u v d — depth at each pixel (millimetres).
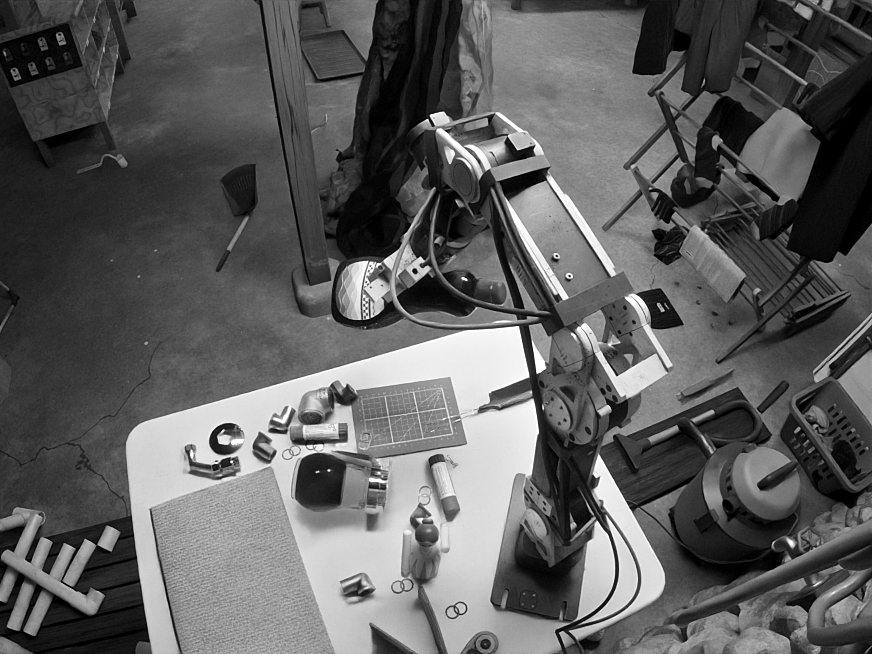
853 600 785
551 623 715
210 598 698
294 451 871
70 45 2365
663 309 2272
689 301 2319
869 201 1385
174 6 4365
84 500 1666
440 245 607
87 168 2792
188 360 2044
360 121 2390
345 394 915
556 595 731
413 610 724
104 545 1454
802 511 1710
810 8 1397
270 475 822
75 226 2508
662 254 2439
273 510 787
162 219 2544
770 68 3393
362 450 874
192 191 2679
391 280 512
